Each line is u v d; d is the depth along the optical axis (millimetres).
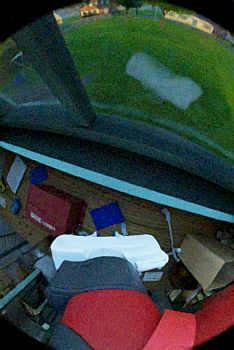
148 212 440
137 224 440
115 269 81
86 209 449
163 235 430
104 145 197
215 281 191
